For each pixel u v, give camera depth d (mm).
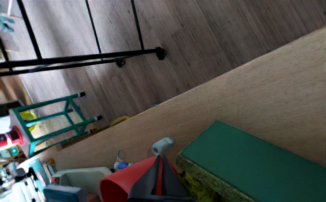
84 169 528
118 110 1963
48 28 2425
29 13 2644
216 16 1087
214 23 1106
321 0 806
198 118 267
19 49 3316
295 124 193
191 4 1160
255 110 214
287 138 202
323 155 186
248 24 997
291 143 201
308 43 169
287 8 880
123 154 419
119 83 1826
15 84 4102
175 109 288
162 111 307
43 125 3704
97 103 2189
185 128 287
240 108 225
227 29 1070
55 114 2281
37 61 775
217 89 236
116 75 1820
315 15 829
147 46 1475
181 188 184
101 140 465
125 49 1640
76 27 2020
